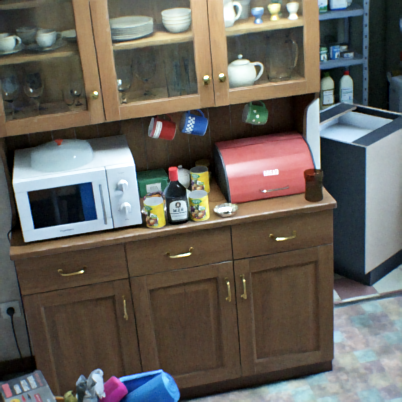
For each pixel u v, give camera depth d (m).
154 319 3.203
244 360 3.361
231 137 3.395
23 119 2.893
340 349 3.644
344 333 3.755
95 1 2.762
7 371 3.688
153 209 3.003
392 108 5.279
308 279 3.251
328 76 5.424
